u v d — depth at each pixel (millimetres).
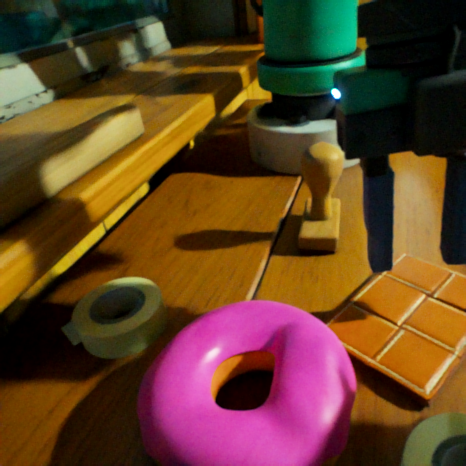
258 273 296
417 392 197
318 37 366
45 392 227
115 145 288
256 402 209
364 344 222
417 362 209
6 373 241
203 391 178
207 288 287
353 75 165
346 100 169
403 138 176
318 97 402
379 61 166
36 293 331
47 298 295
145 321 238
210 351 193
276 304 214
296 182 411
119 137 291
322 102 405
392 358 213
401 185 383
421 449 163
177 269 309
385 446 185
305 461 153
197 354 190
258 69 412
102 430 205
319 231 302
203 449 153
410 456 161
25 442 204
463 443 170
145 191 469
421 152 161
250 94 803
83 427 207
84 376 234
